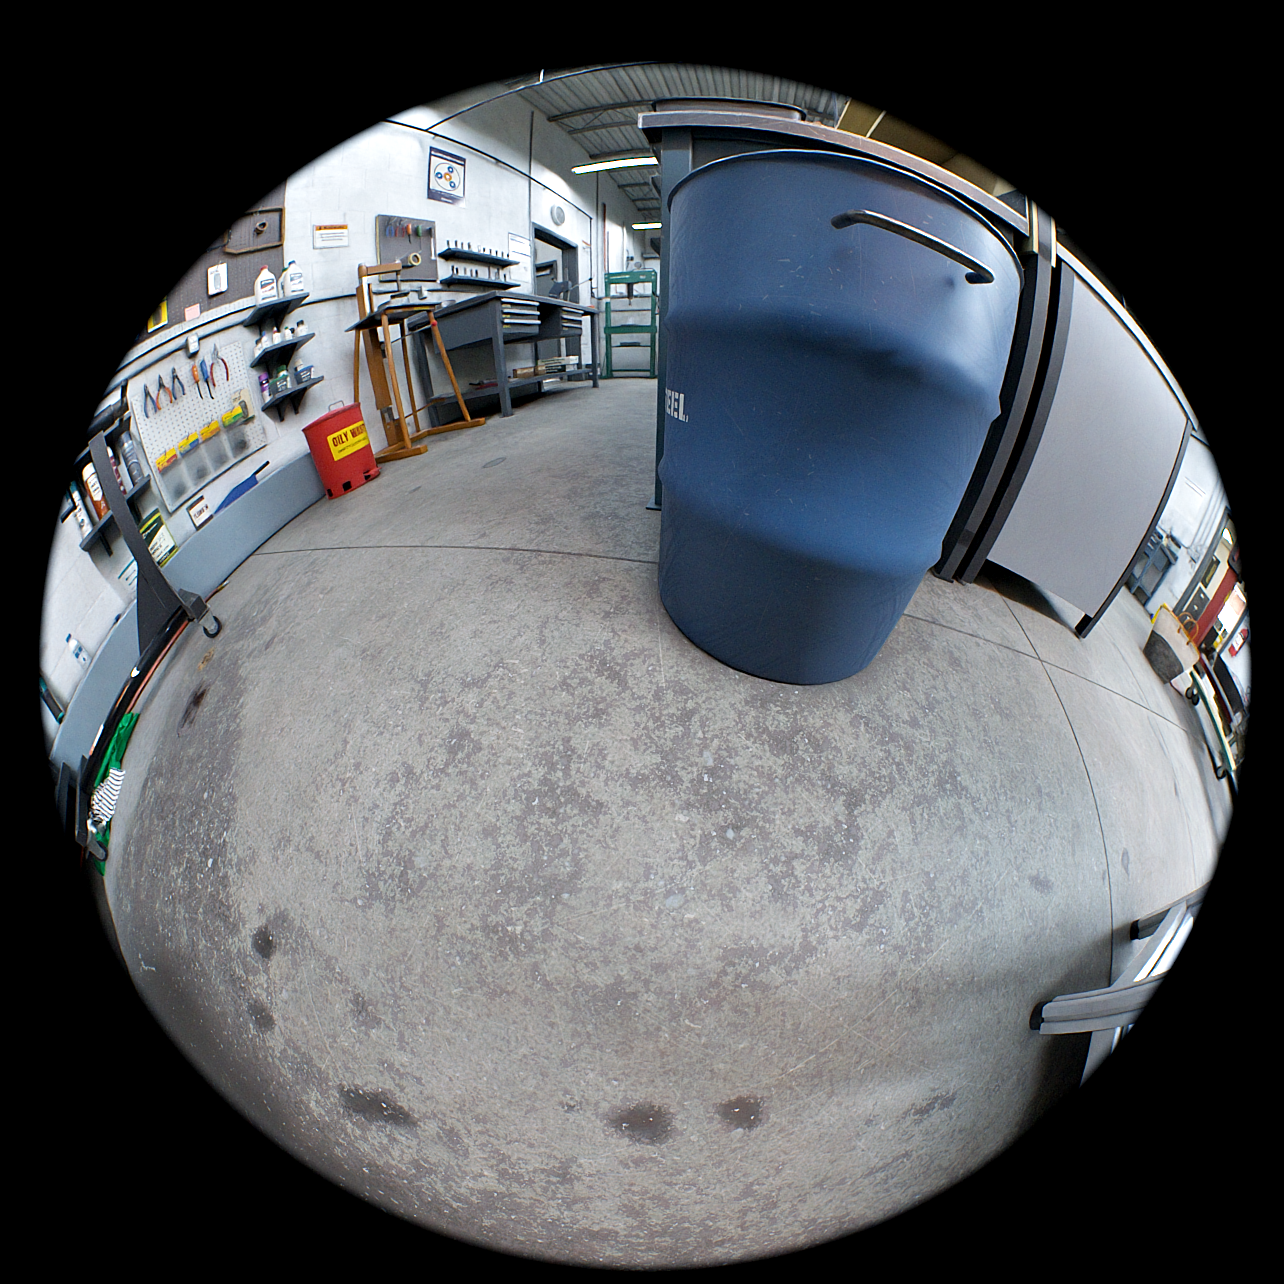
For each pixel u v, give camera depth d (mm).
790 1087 126
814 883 256
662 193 199
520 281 1855
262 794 264
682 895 257
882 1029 147
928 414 153
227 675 392
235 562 730
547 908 246
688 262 156
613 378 3971
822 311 128
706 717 376
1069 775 273
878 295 101
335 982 153
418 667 416
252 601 565
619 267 3354
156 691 332
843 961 203
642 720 373
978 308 73
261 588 604
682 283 178
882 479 203
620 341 3805
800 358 163
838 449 199
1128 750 259
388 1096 83
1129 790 203
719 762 341
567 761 340
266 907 175
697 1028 177
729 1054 158
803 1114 102
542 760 339
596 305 3318
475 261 1285
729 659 412
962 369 115
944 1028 124
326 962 164
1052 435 256
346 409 831
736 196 82
